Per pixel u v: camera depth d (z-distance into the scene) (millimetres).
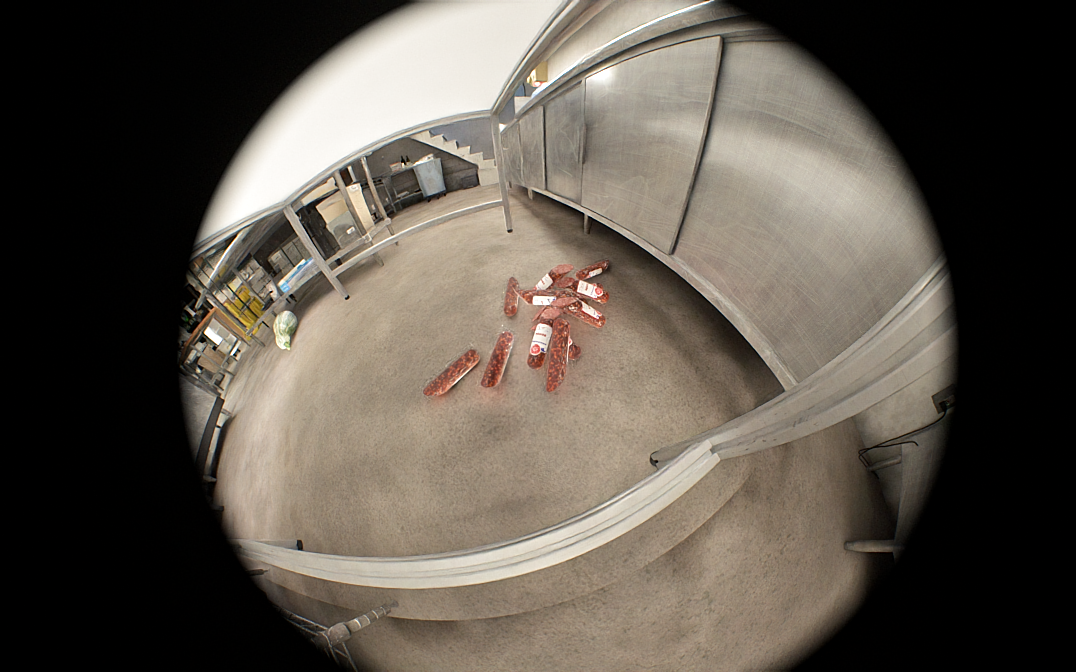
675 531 272
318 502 197
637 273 773
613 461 372
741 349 548
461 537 262
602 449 388
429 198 2639
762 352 341
